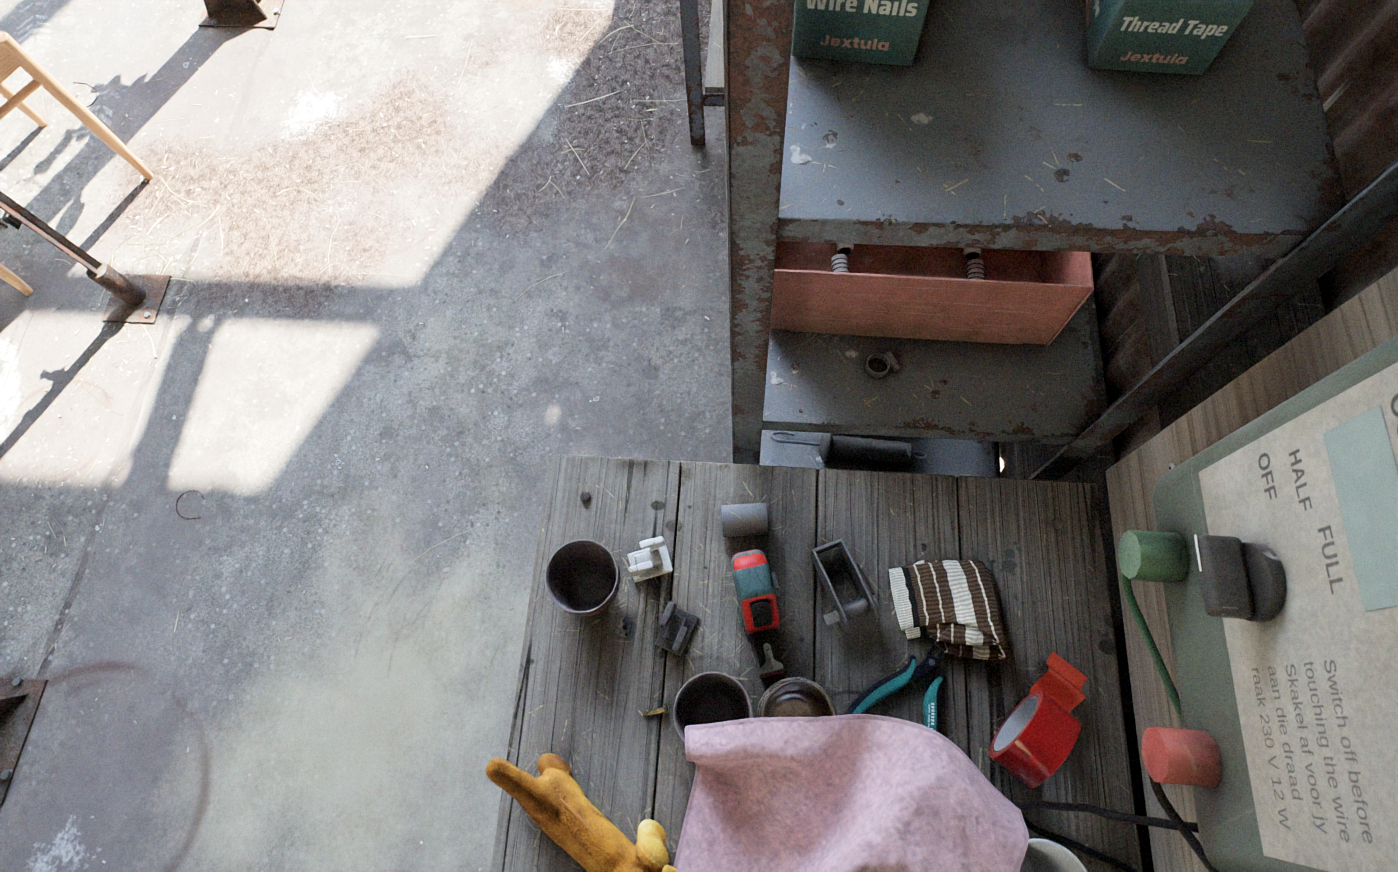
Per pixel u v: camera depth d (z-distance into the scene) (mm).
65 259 2097
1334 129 786
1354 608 362
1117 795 764
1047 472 977
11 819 1612
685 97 2191
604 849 699
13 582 1788
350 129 2205
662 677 824
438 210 2096
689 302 1960
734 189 510
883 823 670
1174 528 517
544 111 2199
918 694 805
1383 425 350
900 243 559
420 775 1603
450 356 1939
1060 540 854
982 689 804
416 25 2339
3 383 1972
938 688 795
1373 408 356
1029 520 863
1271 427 425
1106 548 1130
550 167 2127
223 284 2044
